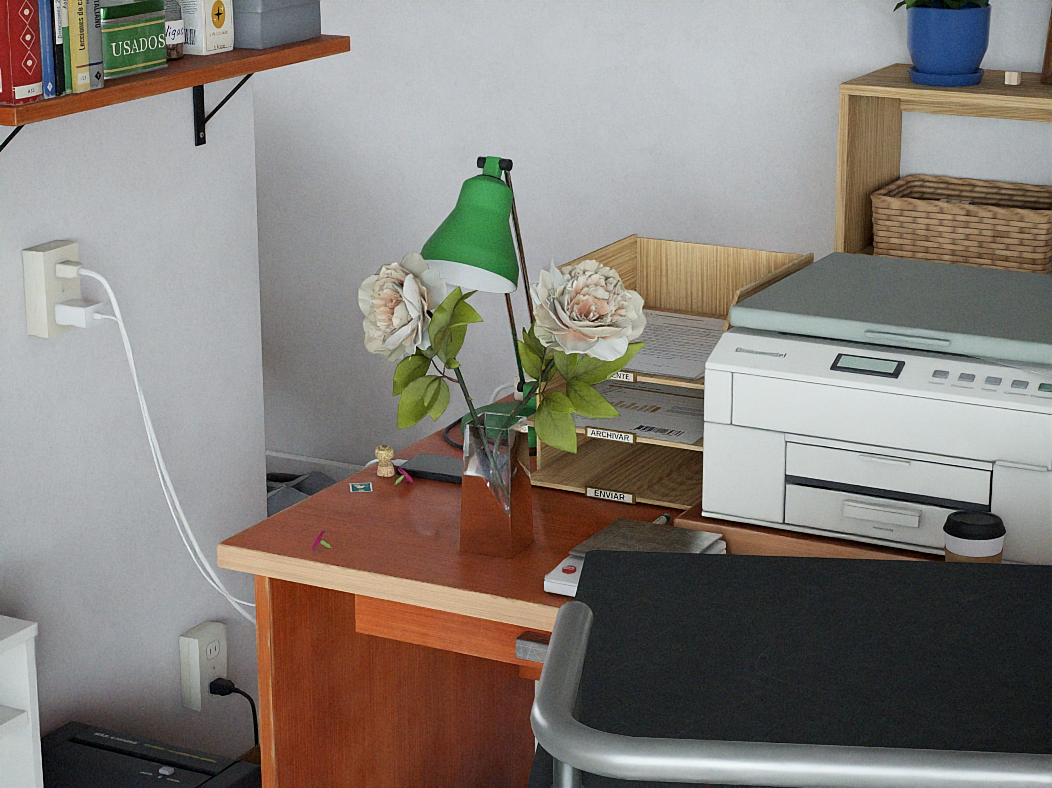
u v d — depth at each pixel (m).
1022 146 4.407
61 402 3.230
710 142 4.705
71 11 2.868
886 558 2.672
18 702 2.907
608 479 3.003
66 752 3.106
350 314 5.214
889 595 1.944
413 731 3.221
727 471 2.754
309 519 2.887
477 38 4.896
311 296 5.252
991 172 4.447
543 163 4.894
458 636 2.725
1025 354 2.610
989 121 4.425
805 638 1.853
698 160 4.726
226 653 3.603
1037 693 1.748
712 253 3.172
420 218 5.068
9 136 2.946
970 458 2.615
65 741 3.140
